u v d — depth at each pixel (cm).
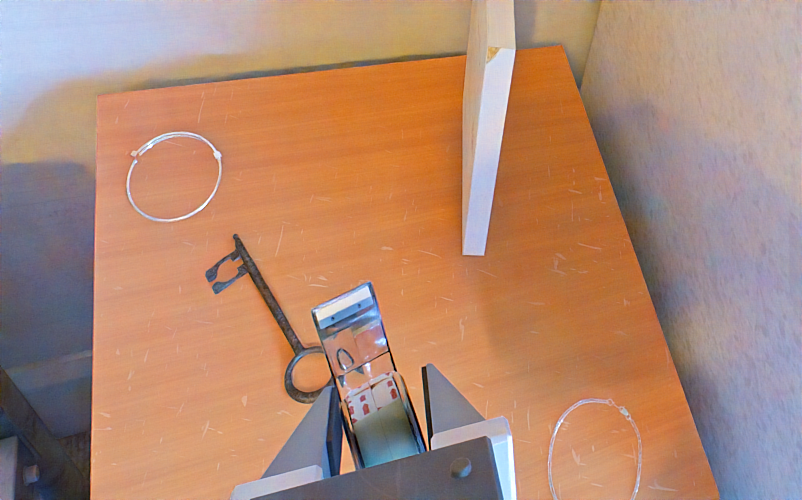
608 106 79.1
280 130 63.2
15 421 70.5
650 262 74.0
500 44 46.8
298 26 68.3
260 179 60.3
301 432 24.6
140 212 55.8
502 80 48.5
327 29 69.8
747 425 60.5
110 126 58.8
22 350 82.8
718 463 65.8
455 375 56.7
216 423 50.1
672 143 66.7
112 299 52.2
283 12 66.6
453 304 59.7
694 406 68.8
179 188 57.9
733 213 58.7
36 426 73.9
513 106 72.3
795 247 51.7
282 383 52.7
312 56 71.3
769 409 57.2
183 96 62.1
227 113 62.5
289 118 64.1
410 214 62.7
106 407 48.6
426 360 56.6
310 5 67.2
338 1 68.2
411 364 56.1
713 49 58.5
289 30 68.2
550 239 65.6
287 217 59.3
